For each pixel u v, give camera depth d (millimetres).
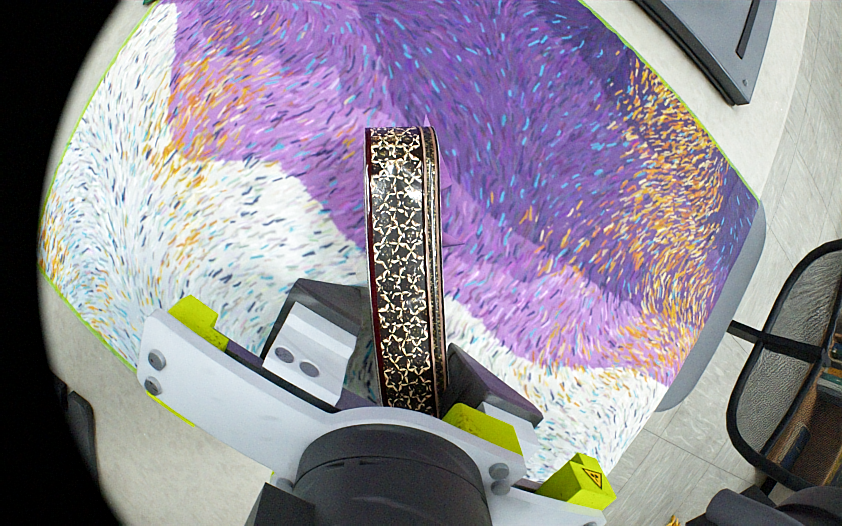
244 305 180
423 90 196
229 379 85
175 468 169
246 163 172
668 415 1277
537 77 215
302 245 187
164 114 151
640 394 263
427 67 195
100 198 141
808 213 1467
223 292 175
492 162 212
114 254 149
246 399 87
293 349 104
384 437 91
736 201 274
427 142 161
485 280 219
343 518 66
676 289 263
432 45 194
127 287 154
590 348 245
